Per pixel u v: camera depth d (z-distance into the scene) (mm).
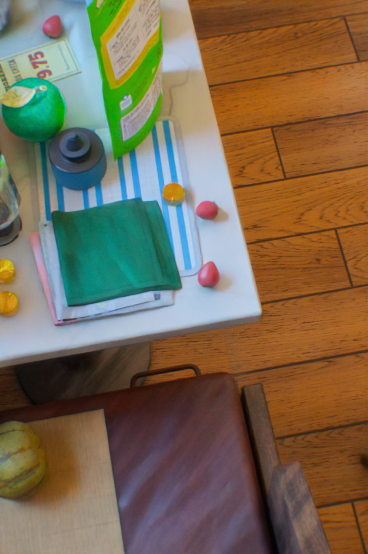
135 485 1204
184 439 1229
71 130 1072
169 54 1171
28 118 1048
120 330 1003
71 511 1188
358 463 1686
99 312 1002
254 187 1957
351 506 1652
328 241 1893
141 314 1011
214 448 1222
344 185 1952
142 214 1051
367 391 1747
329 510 1650
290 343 1796
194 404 1250
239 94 2067
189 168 1094
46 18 1204
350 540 1626
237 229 1055
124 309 1006
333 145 1998
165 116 1126
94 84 1154
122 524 1182
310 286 1849
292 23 2153
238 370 1774
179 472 1210
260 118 2036
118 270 1014
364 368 1768
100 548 1166
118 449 1226
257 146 2003
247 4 2183
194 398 1254
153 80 1063
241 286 1022
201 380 1267
